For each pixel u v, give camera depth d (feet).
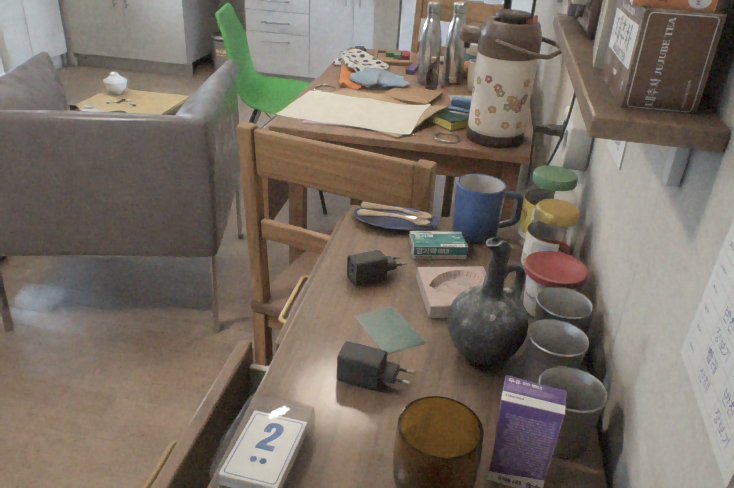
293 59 14.470
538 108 6.697
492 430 2.245
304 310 2.810
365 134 5.492
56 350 6.444
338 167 3.980
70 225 6.026
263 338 5.028
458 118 5.737
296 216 6.060
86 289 7.401
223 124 6.484
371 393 2.375
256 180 4.317
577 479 2.076
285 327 2.755
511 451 1.966
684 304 1.702
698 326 1.568
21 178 5.765
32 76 6.733
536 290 2.782
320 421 2.239
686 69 1.591
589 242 3.068
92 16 14.910
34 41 14.177
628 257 2.328
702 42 1.558
